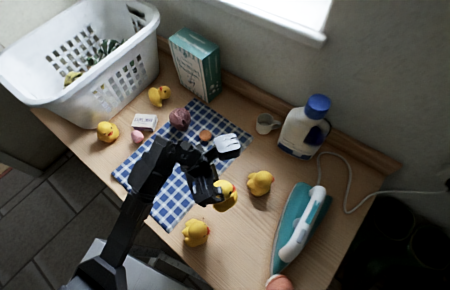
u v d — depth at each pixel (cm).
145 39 78.9
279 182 73.5
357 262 97.6
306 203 62.4
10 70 76.9
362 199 69.1
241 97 90.5
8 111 141.8
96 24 92.9
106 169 80.4
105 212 165.6
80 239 158.2
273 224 67.7
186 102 91.5
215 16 71.5
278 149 78.9
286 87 74.3
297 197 64.0
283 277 56.7
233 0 62.0
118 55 71.4
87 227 161.6
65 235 160.2
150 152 41.1
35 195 176.0
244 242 66.1
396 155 65.6
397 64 48.0
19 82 78.3
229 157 43.9
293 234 54.2
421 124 54.2
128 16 92.5
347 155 75.9
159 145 39.4
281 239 60.7
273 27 58.0
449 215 69.2
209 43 73.9
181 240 67.6
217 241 66.8
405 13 41.0
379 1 42.2
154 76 96.5
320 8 57.5
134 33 97.9
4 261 155.3
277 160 77.0
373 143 67.8
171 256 148.7
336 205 68.9
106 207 167.3
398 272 95.0
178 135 84.3
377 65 50.8
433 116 51.0
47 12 84.2
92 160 82.5
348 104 63.4
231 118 86.2
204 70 75.2
